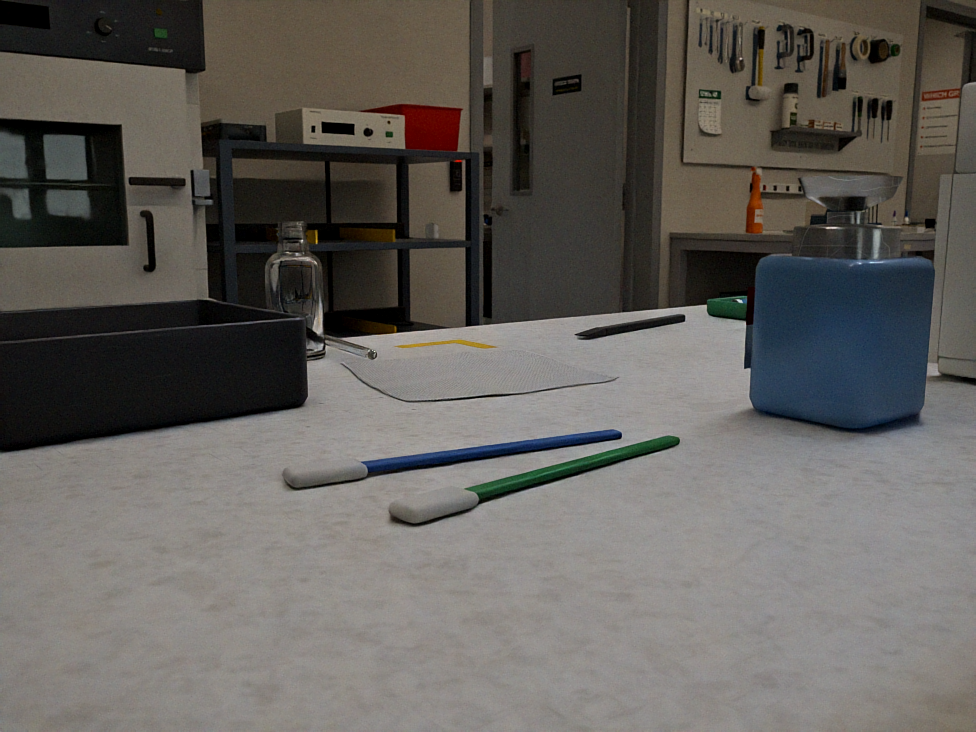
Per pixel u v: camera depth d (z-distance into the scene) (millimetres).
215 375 377
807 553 234
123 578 217
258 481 295
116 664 176
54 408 338
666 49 3846
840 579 217
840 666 176
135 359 355
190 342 368
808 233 375
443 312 3341
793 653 181
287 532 248
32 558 229
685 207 4061
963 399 427
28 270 1911
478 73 3286
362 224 2944
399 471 307
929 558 230
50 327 434
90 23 1924
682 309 819
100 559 229
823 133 4405
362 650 182
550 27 4255
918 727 155
